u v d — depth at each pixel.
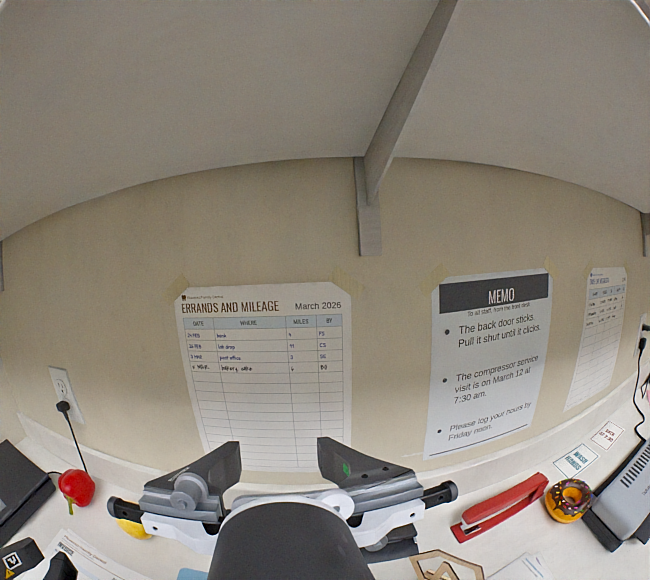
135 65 0.079
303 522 0.063
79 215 0.275
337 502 0.082
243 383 0.300
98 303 0.290
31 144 0.091
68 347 0.299
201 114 0.147
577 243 0.279
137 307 0.290
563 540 0.110
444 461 0.319
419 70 0.095
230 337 0.293
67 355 0.301
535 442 0.301
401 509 0.088
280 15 0.071
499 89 0.110
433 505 0.094
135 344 0.296
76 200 0.246
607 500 0.093
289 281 0.286
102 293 0.288
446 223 0.278
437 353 0.296
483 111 0.143
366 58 0.104
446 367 0.298
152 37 0.064
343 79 0.124
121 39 0.056
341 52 0.100
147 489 0.086
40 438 0.312
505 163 0.241
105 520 0.218
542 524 0.172
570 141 0.143
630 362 0.310
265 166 0.271
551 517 0.174
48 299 0.290
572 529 0.118
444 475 0.302
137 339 0.296
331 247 0.282
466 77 0.108
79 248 0.280
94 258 0.282
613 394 0.299
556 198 0.271
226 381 0.300
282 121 0.174
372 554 0.227
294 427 0.308
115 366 0.301
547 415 0.314
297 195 0.275
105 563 0.122
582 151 0.151
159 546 0.212
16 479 0.139
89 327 0.294
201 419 0.308
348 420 0.306
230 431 0.309
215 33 0.075
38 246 0.279
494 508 0.219
